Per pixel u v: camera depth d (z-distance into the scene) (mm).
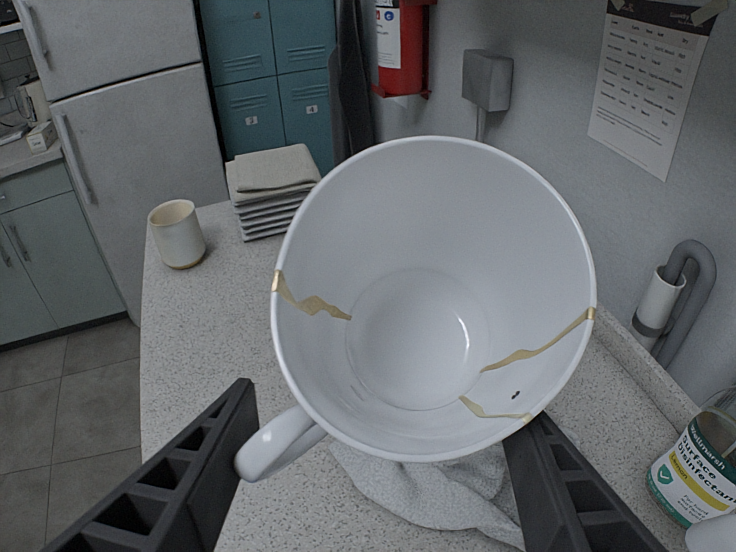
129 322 1965
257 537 394
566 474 88
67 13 1062
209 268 731
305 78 1657
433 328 190
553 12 583
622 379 506
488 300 174
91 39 1140
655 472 371
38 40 1038
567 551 71
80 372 1733
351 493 428
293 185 734
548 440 100
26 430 1490
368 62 1383
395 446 99
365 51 1298
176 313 650
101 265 1705
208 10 1376
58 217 1514
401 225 161
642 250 566
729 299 433
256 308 650
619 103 529
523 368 135
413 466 429
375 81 1374
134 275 1712
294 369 105
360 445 96
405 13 890
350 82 1302
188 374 558
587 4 513
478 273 172
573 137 644
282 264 111
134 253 1655
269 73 1599
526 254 139
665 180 493
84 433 1494
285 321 112
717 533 150
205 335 612
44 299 1691
